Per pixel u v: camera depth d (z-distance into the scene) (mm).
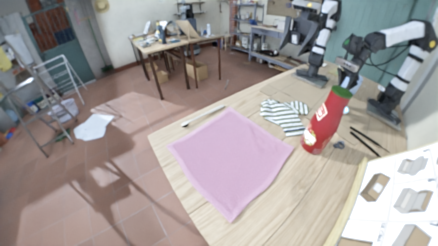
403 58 1110
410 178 165
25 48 1350
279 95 624
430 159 148
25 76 1611
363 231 167
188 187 320
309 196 292
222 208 279
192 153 393
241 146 411
